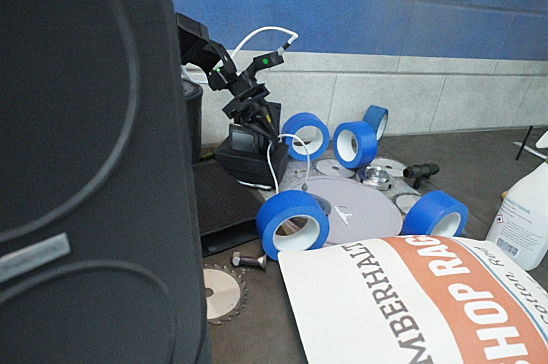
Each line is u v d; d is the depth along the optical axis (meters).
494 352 0.405
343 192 0.871
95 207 0.268
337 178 0.932
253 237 0.703
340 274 0.510
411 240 0.553
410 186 0.954
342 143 1.012
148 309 0.327
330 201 0.833
